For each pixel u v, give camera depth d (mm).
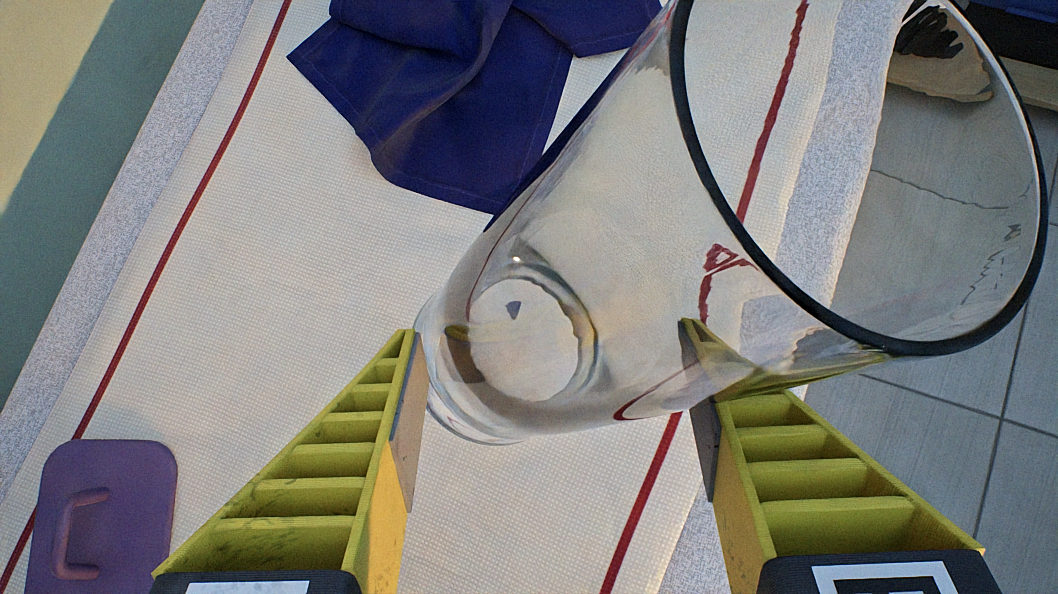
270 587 108
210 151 404
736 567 124
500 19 383
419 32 385
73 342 387
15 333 469
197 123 411
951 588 99
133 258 394
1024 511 1094
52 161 456
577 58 390
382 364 154
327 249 381
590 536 329
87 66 458
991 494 1105
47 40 426
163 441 366
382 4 391
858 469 120
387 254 376
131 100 501
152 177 406
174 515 356
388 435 135
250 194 394
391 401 143
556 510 334
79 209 487
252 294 380
